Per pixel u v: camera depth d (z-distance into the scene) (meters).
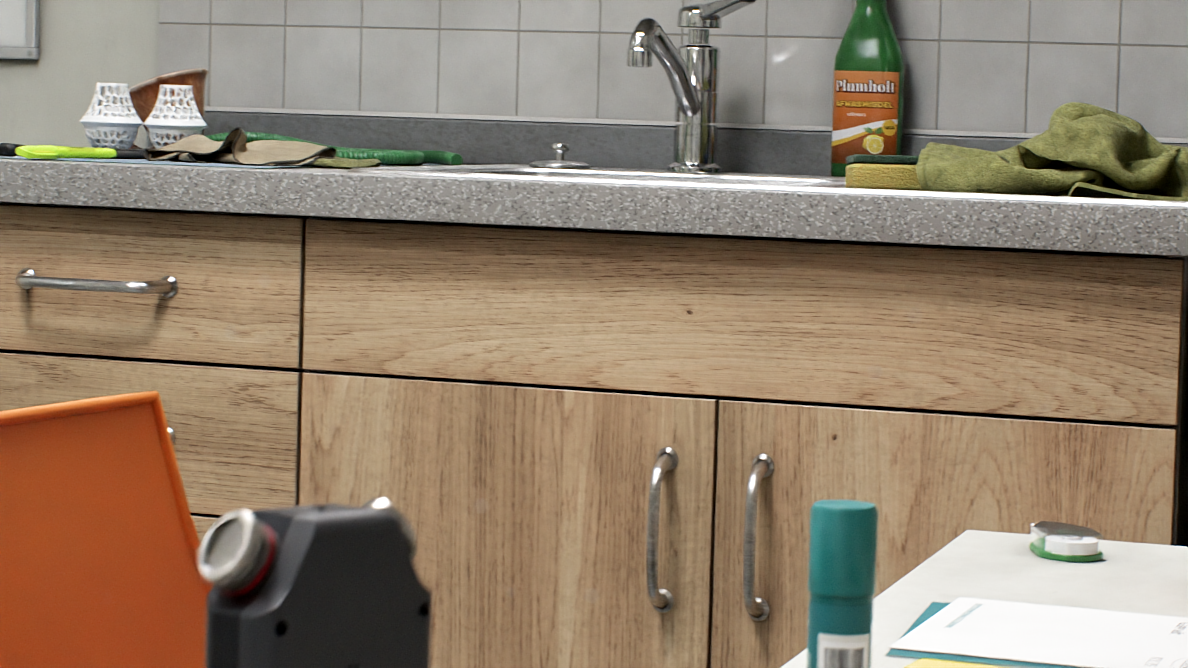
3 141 3.412
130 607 1.623
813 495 2.507
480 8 3.196
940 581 1.453
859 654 1.002
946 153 2.579
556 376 2.579
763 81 3.093
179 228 2.695
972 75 3.019
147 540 1.636
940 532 2.471
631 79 3.142
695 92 2.948
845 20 3.061
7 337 2.761
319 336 2.654
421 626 0.652
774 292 2.510
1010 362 2.445
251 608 0.622
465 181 2.556
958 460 2.463
